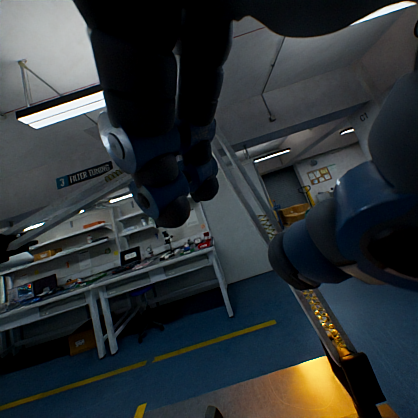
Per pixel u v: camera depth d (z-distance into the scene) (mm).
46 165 2652
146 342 1657
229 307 1622
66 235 2330
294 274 53
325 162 5953
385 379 790
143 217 2534
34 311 1726
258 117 2570
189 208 75
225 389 275
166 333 1698
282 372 273
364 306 1246
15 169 2538
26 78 1421
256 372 1017
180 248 2253
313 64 2352
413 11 1901
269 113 2558
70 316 2420
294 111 2552
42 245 2414
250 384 270
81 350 1857
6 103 1567
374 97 2450
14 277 2507
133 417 277
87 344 1870
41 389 1471
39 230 217
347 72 2600
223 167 216
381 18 1959
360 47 2317
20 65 1279
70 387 1384
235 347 1251
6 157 2238
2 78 1368
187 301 2260
